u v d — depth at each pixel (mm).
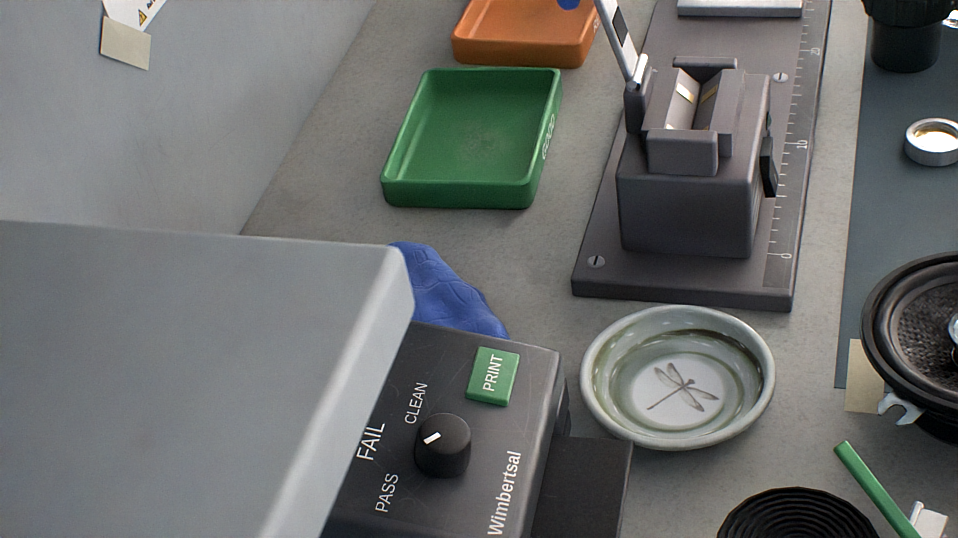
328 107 899
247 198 812
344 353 257
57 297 282
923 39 816
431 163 828
